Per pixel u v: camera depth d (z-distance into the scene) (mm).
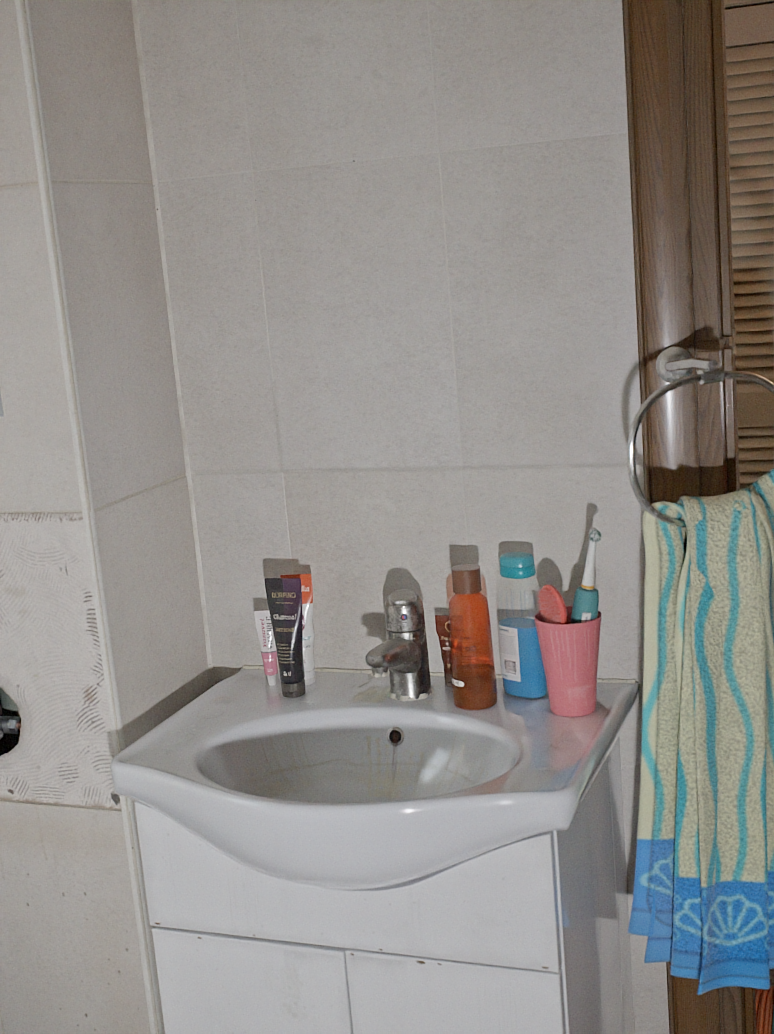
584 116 1751
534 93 1767
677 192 1721
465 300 1859
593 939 1759
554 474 1870
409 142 1838
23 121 1728
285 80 1878
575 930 1668
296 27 1857
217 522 2069
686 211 1724
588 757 1630
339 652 2046
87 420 1819
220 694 1991
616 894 1892
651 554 1655
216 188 1949
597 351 1812
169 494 2017
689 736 1675
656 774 1714
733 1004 1951
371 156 1860
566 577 1897
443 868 1601
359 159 1867
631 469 1613
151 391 1971
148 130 1963
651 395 1607
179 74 1930
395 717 1870
